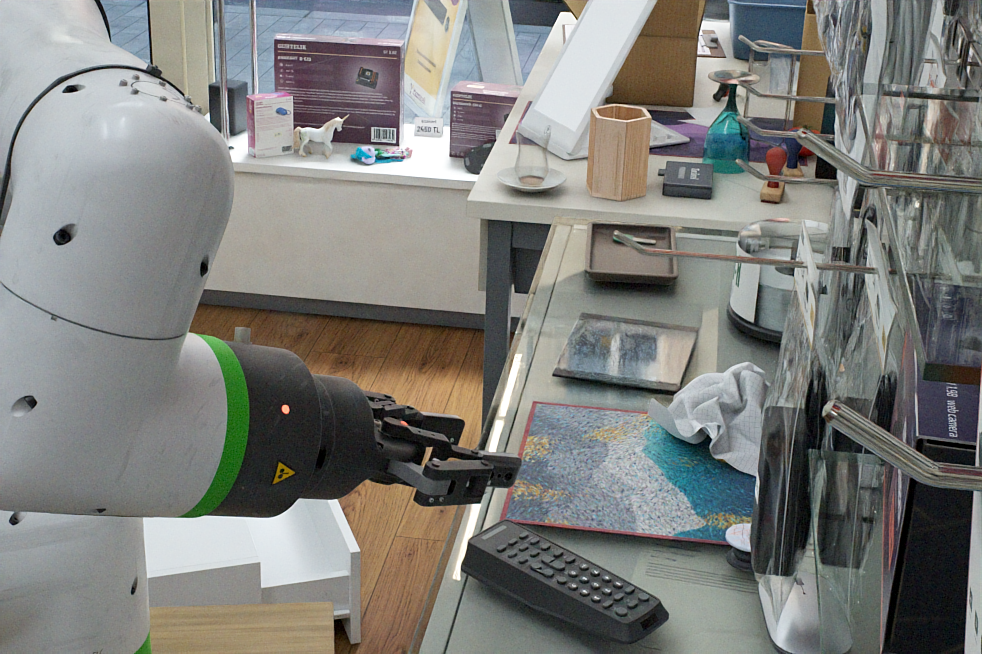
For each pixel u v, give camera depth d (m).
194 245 0.770
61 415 0.771
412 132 4.186
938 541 0.762
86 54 0.819
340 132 4.072
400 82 4.000
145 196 0.743
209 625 1.407
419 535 3.122
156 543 2.671
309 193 3.929
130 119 0.742
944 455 0.744
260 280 4.047
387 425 0.952
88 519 1.142
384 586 2.952
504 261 2.319
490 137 3.953
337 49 3.983
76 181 0.741
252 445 0.851
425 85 5.283
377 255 3.969
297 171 3.897
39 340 0.760
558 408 1.467
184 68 4.307
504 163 2.427
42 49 0.843
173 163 0.743
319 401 0.886
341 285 4.018
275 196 3.946
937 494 0.753
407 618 2.860
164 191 0.745
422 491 0.921
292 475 0.875
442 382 3.758
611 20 2.475
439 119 4.151
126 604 1.184
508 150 2.488
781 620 1.133
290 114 3.945
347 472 0.917
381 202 3.909
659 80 2.732
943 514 0.756
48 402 0.768
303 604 1.442
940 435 0.743
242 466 0.851
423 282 3.979
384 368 3.819
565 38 3.174
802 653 1.107
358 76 4.005
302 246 3.990
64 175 0.744
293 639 1.392
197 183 0.753
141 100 0.754
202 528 2.720
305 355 3.873
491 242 2.310
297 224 3.968
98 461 0.790
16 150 0.785
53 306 0.755
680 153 2.499
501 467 0.990
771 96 1.410
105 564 1.154
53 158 0.749
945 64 1.549
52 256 0.751
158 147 0.740
